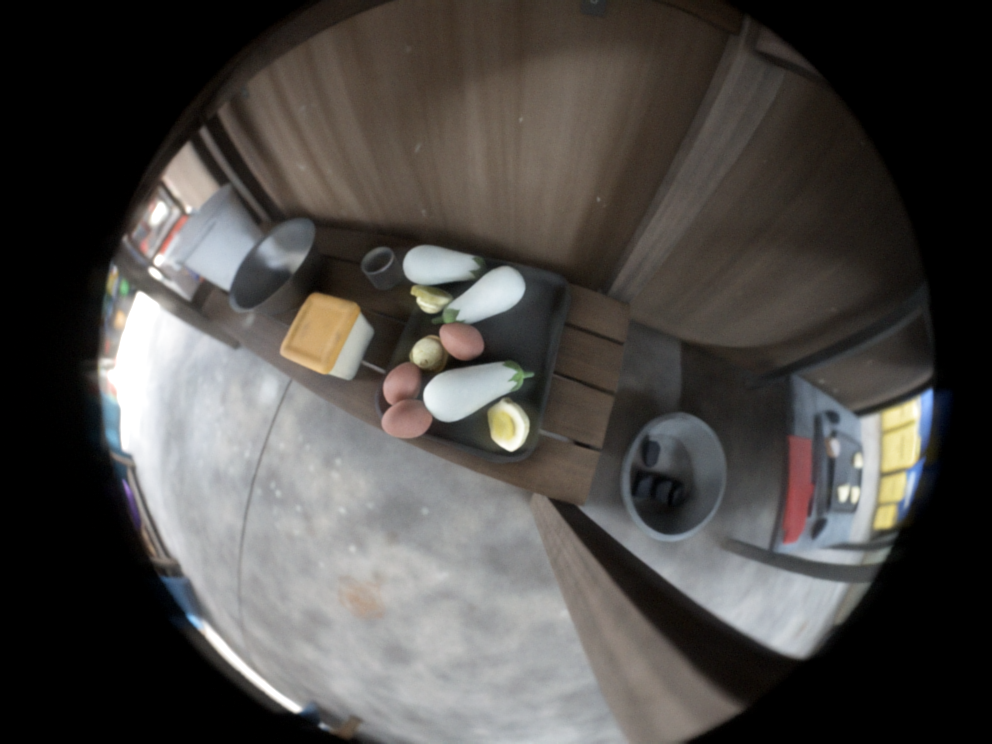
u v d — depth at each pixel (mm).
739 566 458
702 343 675
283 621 326
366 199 573
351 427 578
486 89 265
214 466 476
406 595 438
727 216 319
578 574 170
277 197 611
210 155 297
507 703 308
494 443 379
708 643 51
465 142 370
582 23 137
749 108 116
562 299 462
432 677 338
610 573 137
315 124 335
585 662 376
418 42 185
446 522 515
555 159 361
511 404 346
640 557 492
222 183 425
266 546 423
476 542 502
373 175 485
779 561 290
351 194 562
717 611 406
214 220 278
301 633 325
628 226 439
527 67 220
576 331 474
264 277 440
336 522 487
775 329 474
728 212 311
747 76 84
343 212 646
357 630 375
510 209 502
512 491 549
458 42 189
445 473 556
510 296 403
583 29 146
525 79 239
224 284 413
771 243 308
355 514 501
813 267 283
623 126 267
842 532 286
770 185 226
